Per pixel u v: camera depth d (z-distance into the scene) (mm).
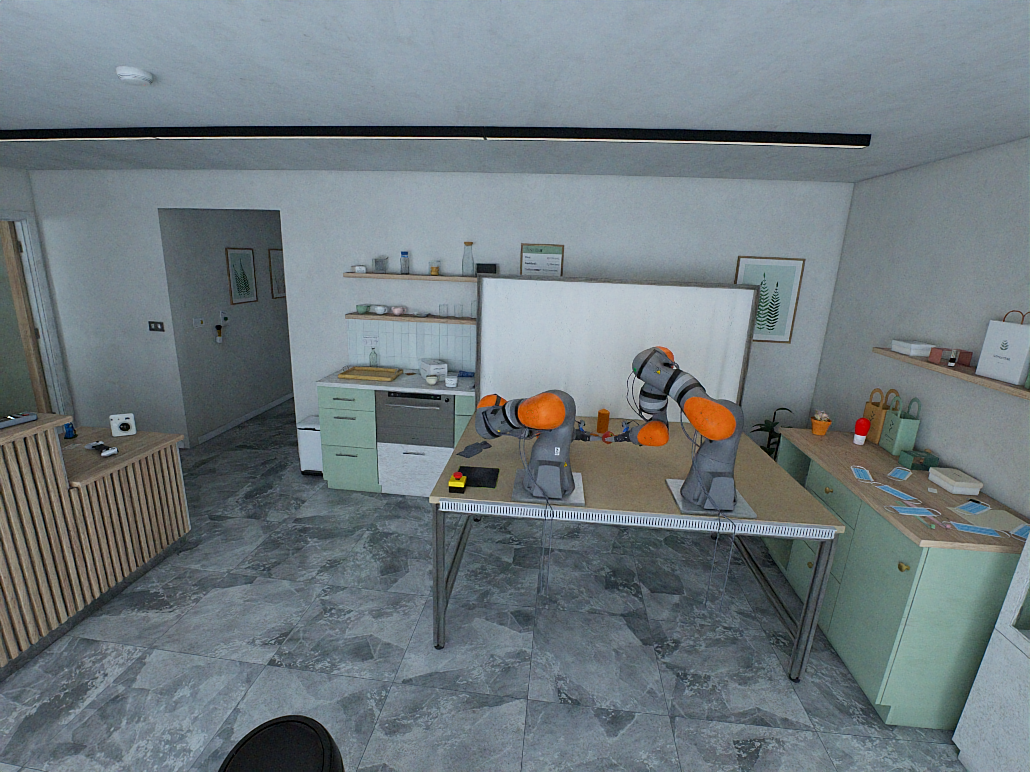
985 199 2335
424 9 1275
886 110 1894
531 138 2423
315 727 1253
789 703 2144
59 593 2273
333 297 4122
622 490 2285
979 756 1749
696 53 1477
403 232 3920
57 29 1420
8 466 2032
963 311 2439
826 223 3561
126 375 4538
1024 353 1946
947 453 2487
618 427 3158
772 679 2271
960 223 2486
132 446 2769
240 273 5213
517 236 3831
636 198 3664
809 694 2193
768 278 3690
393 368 4198
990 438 2236
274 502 3728
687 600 2804
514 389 3366
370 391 3664
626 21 1299
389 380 3763
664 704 2126
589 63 1592
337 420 3755
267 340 5808
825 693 2199
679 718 2061
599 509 2106
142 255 4216
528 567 3061
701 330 3146
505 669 2286
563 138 2390
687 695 2175
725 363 3193
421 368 3908
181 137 2611
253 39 1482
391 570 2980
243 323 5343
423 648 2391
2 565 2017
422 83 1836
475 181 3760
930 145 2362
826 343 3733
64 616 2303
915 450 2719
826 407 3677
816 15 1213
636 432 2563
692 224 3667
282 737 1224
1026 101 1694
